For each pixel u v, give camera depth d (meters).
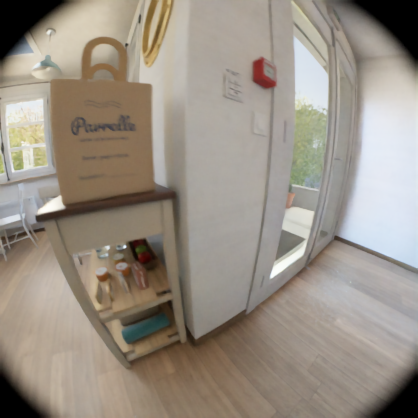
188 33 0.303
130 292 0.591
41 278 1.079
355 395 0.390
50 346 0.584
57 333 0.675
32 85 1.277
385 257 1.373
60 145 0.286
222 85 0.417
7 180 1.457
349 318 0.819
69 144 0.300
